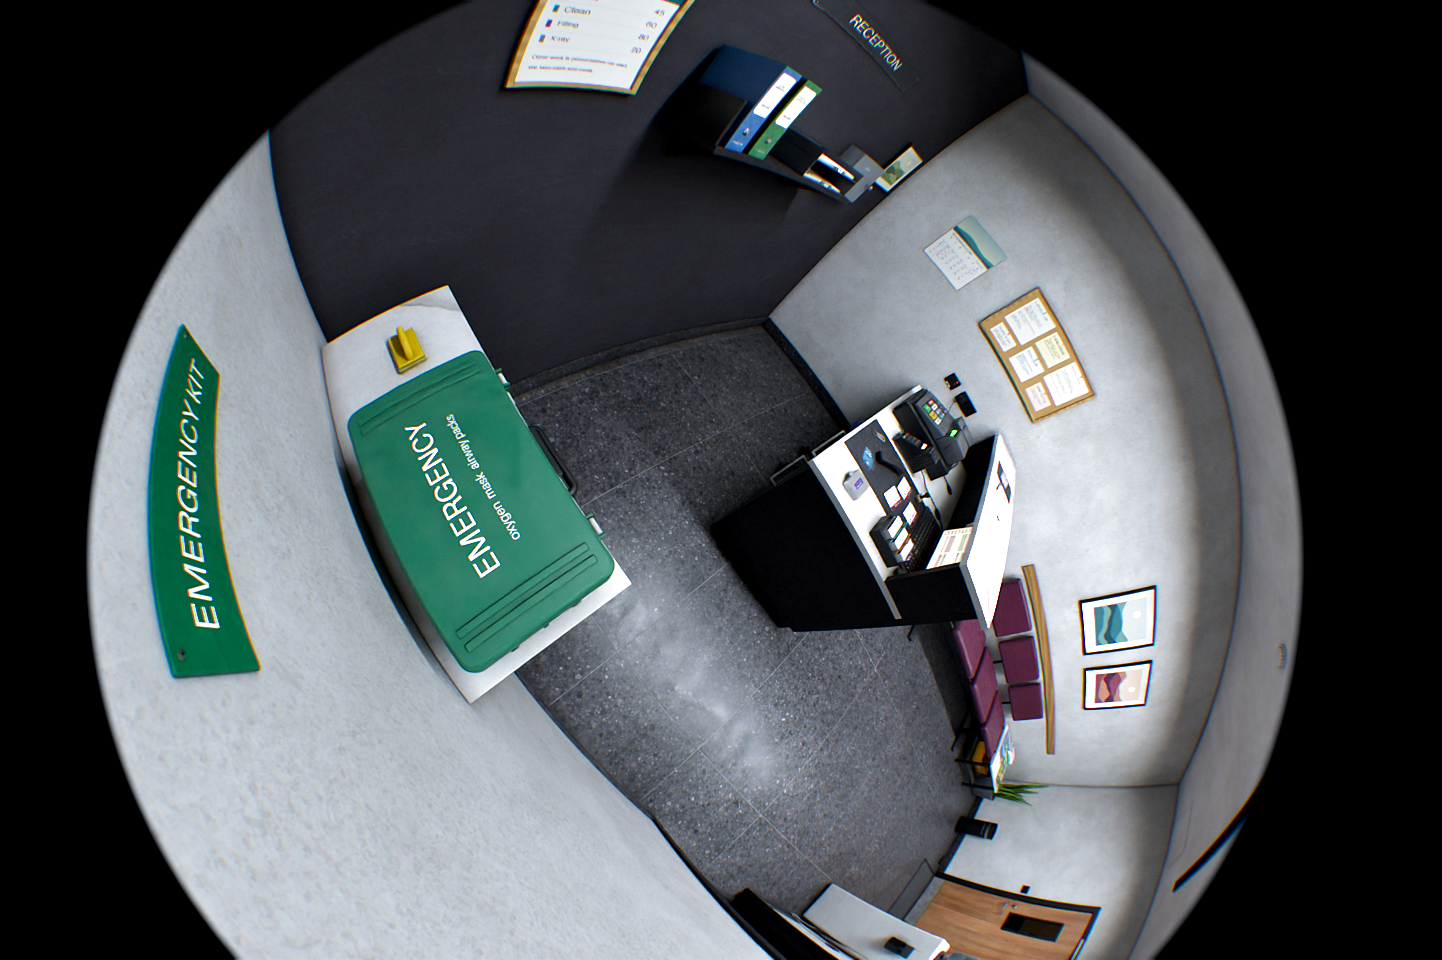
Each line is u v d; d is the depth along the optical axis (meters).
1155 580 0.830
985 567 0.881
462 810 0.227
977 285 1.067
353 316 0.457
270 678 0.094
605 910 0.268
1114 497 0.987
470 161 0.298
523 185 0.460
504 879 0.187
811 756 1.735
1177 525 0.605
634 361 1.728
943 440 1.305
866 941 1.035
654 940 0.267
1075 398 0.970
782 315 2.115
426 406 0.381
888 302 1.534
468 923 0.107
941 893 1.901
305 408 0.277
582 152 0.439
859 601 1.246
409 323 0.499
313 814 0.070
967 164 0.552
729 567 1.728
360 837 0.092
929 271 1.218
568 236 0.737
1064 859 1.119
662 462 1.680
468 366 0.414
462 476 0.396
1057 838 1.386
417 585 0.348
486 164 0.333
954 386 1.554
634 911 0.318
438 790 0.216
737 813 1.485
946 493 1.511
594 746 1.292
